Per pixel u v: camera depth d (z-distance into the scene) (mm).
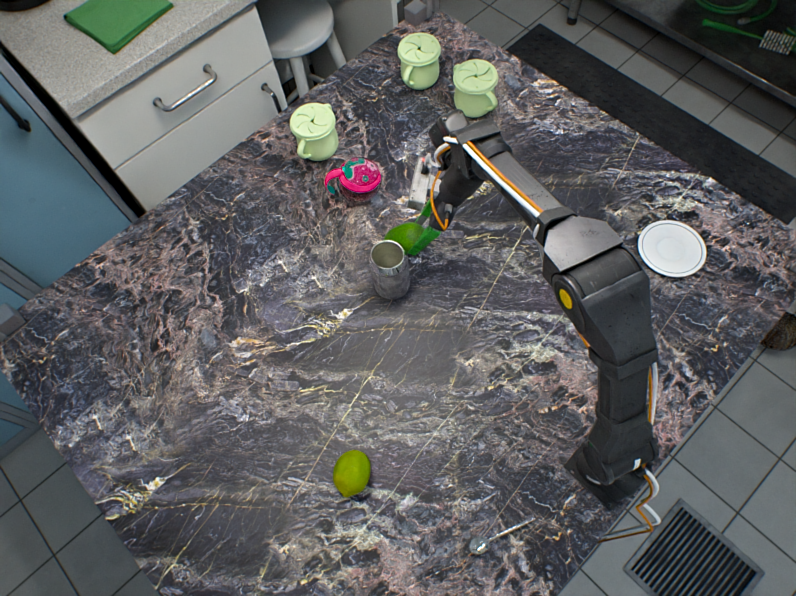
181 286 1098
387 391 985
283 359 1022
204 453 959
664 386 959
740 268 1041
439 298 1054
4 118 1082
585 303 611
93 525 1619
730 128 2066
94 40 1142
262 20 1642
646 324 628
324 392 991
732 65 1938
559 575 849
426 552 874
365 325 1040
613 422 714
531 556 863
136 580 1551
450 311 1041
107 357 1045
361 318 1046
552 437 935
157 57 1135
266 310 1065
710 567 1474
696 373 965
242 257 1117
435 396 976
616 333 622
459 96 1186
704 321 1003
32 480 1684
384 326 1037
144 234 1155
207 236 1143
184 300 1085
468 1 2432
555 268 635
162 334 1058
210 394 1003
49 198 1255
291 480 932
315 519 904
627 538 1519
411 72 1222
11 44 1154
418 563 868
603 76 2203
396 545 881
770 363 1694
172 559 892
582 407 953
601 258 633
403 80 1261
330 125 1130
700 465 1586
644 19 2068
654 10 2061
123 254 1138
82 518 1629
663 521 1526
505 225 1111
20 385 1032
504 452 930
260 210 1162
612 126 1197
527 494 900
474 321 1030
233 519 912
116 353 1047
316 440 957
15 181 1176
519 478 911
